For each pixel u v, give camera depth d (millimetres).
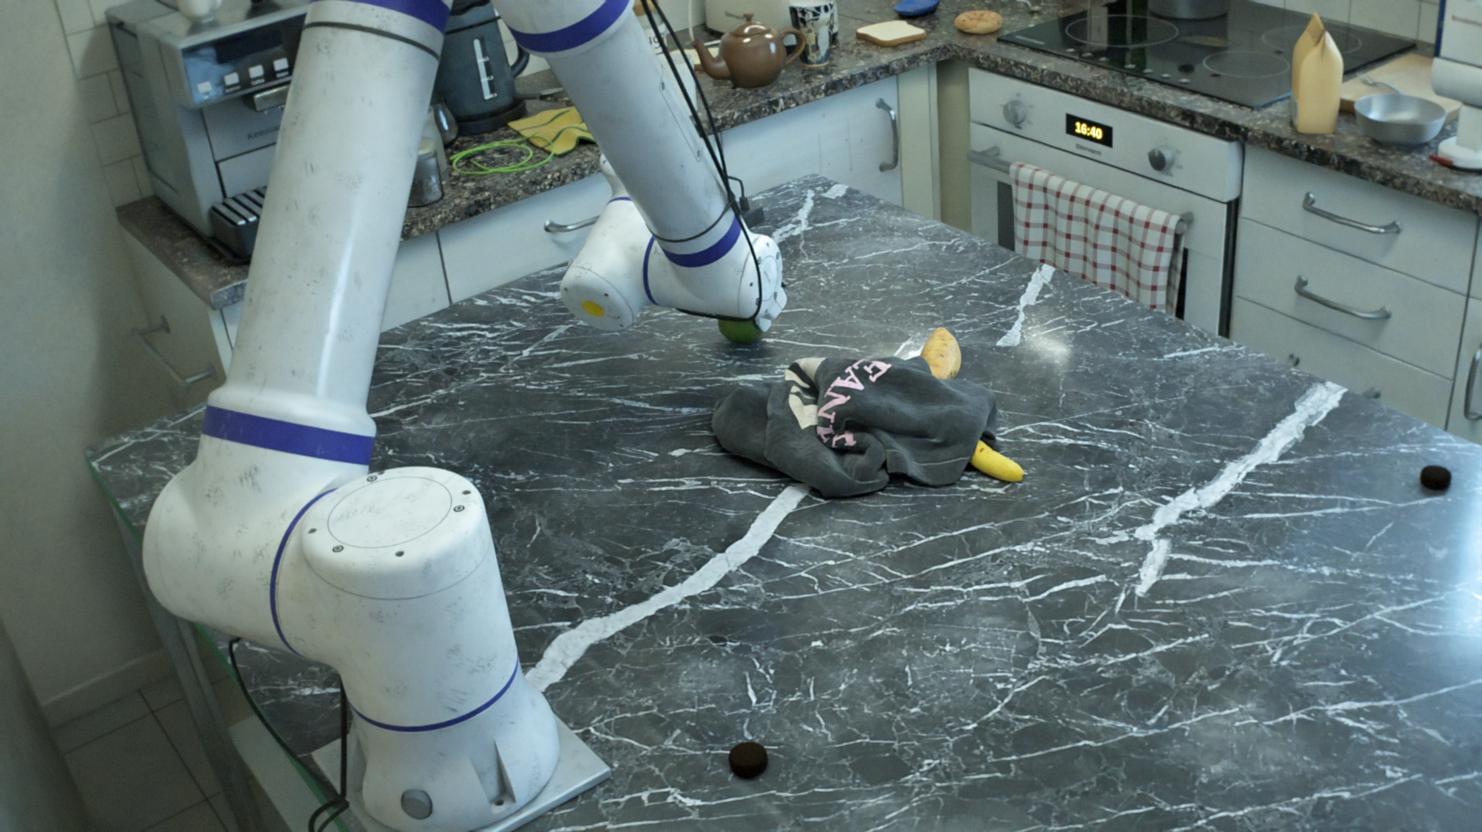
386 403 2029
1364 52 2578
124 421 2560
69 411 2488
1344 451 1747
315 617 1241
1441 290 2177
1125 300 2122
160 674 2775
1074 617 1527
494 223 2361
